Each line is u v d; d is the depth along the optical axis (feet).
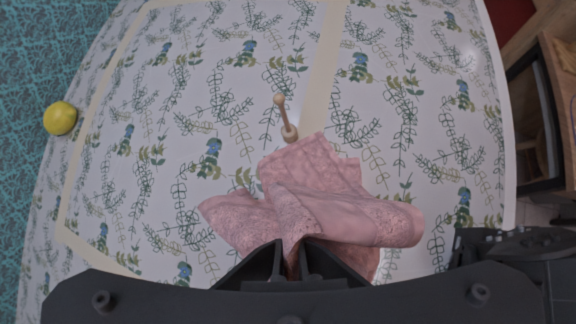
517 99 2.770
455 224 0.891
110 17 1.595
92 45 1.529
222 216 0.505
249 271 0.304
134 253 1.039
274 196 0.491
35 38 1.020
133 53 1.377
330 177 0.962
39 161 1.289
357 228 0.350
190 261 1.000
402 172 0.979
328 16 1.223
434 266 0.864
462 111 1.002
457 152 0.962
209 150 1.110
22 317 1.023
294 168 0.986
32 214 1.213
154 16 1.454
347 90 1.096
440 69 1.068
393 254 0.906
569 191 1.227
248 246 0.416
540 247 0.367
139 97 1.258
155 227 1.057
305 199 0.410
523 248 0.412
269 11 1.285
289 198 0.424
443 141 0.983
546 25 1.483
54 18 1.103
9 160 1.032
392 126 1.031
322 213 0.358
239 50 1.231
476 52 1.068
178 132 1.156
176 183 1.094
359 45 1.151
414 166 0.978
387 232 0.364
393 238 0.371
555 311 0.283
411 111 1.035
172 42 1.332
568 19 1.286
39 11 0.975
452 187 0.931
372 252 0.875
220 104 1.160
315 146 1.027
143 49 1.367
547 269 0.317
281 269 0.302
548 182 1.532
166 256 1.017
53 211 1.181
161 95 1.232
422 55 1.099
